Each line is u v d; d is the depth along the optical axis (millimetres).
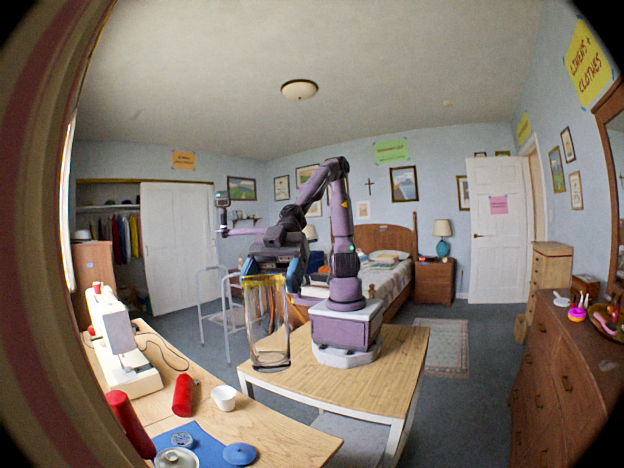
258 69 1774
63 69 73
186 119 2553
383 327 959
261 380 663
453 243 3181
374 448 768
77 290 1278
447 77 1749
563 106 784
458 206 3094
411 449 883
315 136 3745
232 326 2917
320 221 4502
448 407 1144
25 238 69
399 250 3615
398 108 2633
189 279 3682
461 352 1758
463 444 776
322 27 1262
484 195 2663
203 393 606
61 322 122
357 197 4042
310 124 3217
